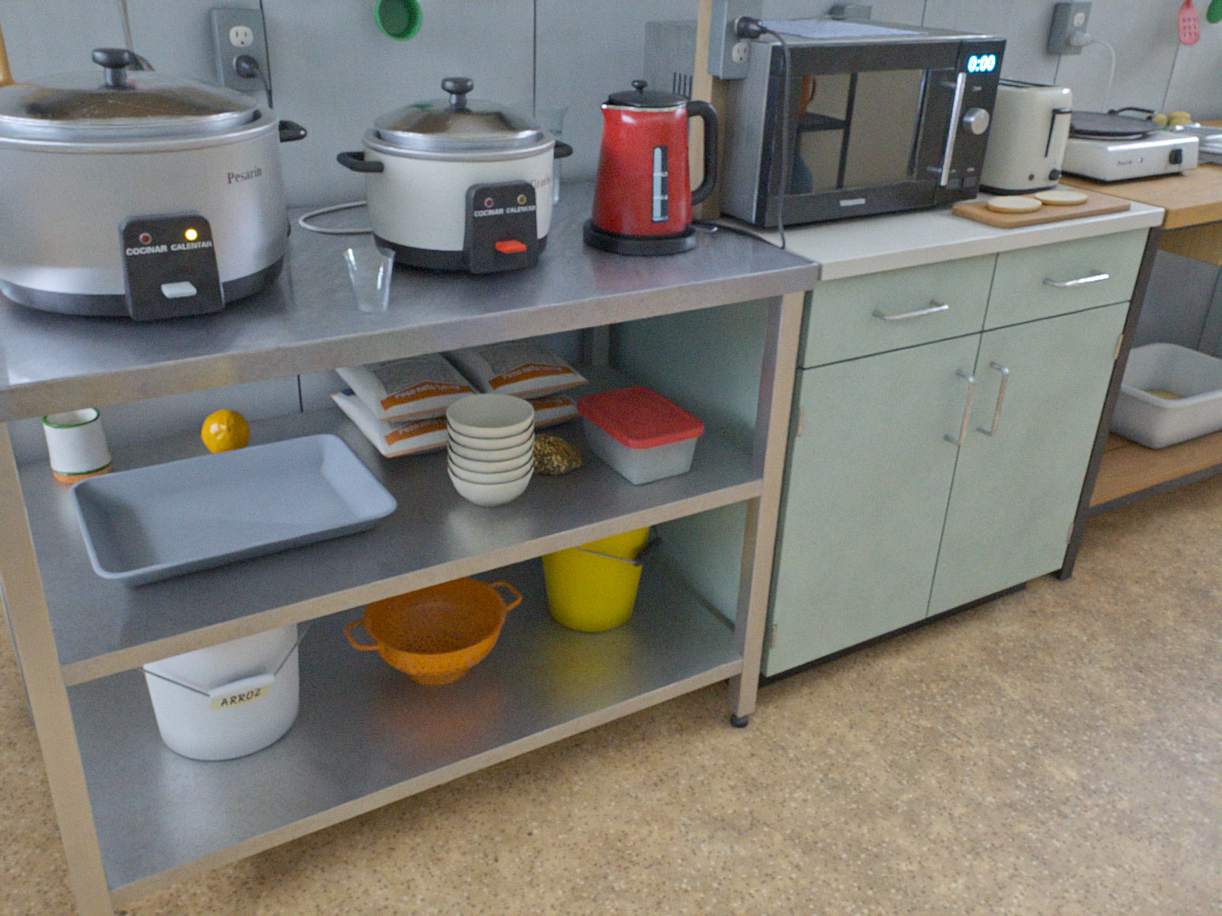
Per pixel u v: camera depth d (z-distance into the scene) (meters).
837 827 1.802
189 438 1.842
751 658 1.943
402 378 1.801
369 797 1.613
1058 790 1.902
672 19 2.063
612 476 1.771
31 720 1.952
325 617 2.008
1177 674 2.214
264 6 1.692
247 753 1.675
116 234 1.220
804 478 1.840
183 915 1.606
